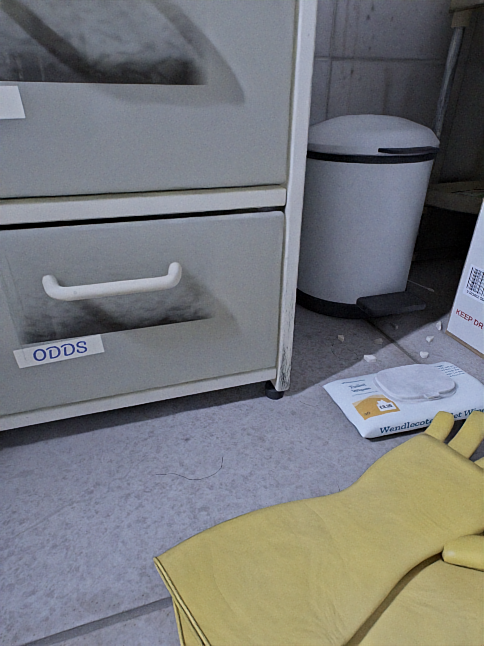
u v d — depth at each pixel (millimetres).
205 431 424
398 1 673
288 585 262
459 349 566
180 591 261
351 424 420
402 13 683
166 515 340
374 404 415
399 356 549
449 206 753
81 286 312
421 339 589
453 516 298
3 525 332
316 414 448
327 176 559
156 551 313
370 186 543
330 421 438
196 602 254
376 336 595
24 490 361
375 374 470
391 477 336
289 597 255
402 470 341
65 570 301
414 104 762
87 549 314
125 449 403
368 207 556
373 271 601
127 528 329
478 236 523
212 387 431
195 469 381
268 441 413
